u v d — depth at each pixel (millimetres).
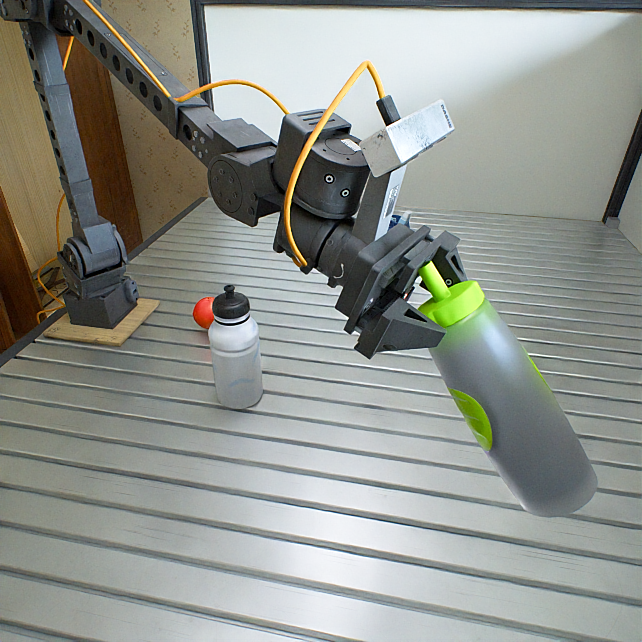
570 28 1219
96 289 868
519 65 1282
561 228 1402
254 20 1343
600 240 1328
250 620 481
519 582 523
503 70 1295
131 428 696
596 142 1346
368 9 1279
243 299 662
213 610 485
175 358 841
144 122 2701
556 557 537
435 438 694
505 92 1322
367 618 479
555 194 1441
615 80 1260
